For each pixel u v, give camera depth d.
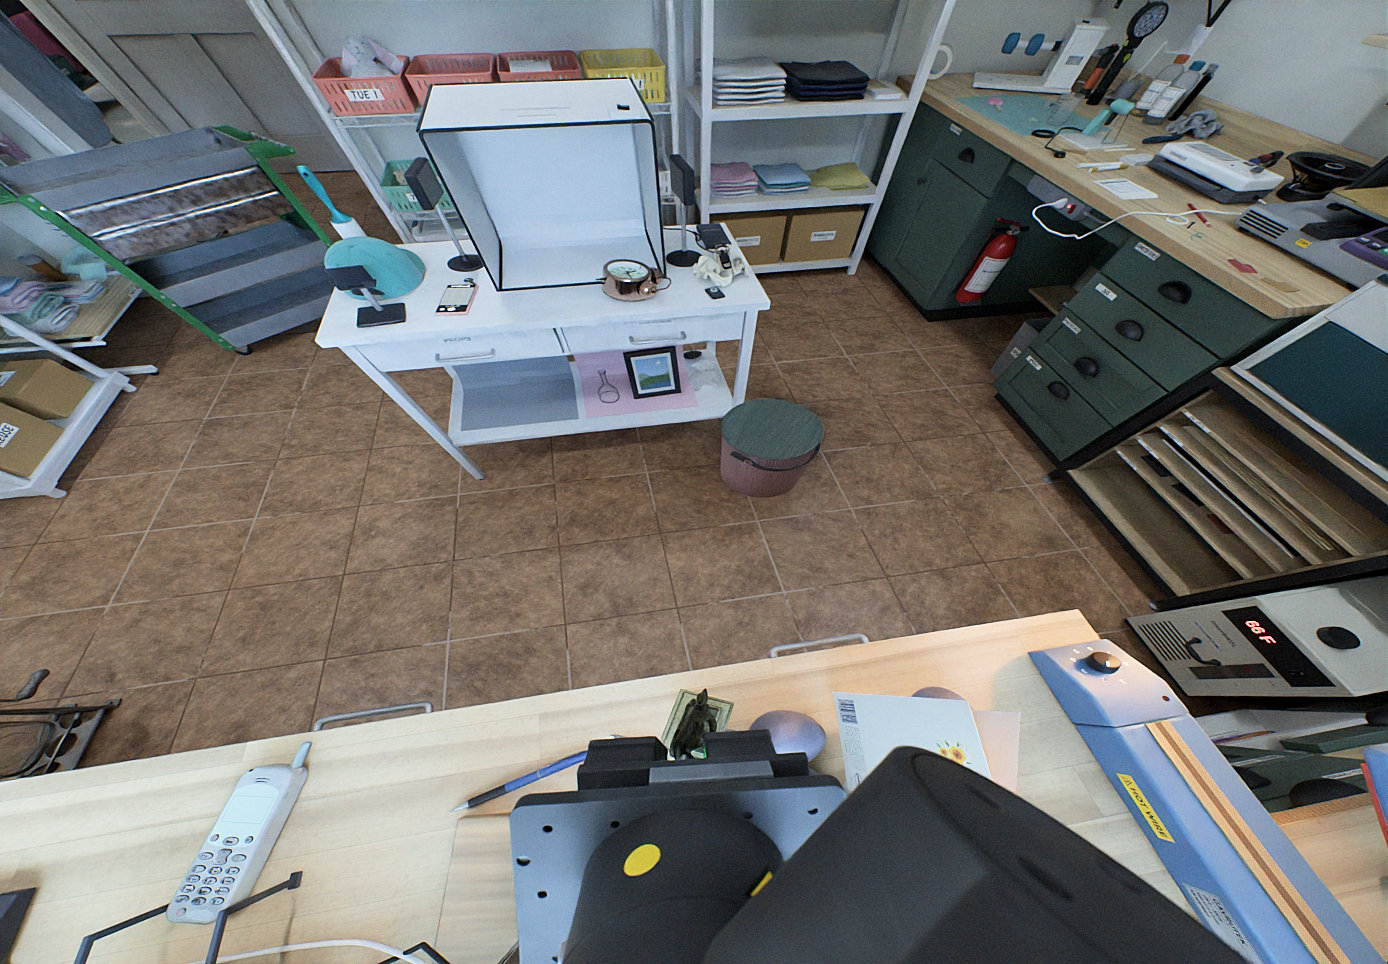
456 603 1.424
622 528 1.583
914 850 0.061
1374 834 0.455
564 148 1.066
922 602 1.436
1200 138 1.548
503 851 0.394
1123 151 1.477
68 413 1.742
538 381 1.640
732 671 0.495
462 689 1.279
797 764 0.160
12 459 1.544
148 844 0.407
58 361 2.054
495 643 1.353
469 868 0.387
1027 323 1.808
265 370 2.042
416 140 1.937
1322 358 0.964
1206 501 1.235
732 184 2.036
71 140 1.802
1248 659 1.082
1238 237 1.154
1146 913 0.066
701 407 1.579
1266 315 1.043
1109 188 1.311
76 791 0.429
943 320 2.286
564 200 1.172
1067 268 2.082
